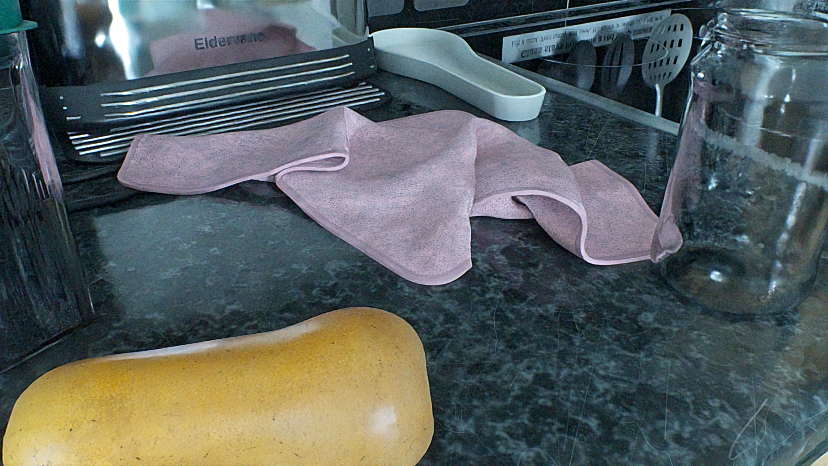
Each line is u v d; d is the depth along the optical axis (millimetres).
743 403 252
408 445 192
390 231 361
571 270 333
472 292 316
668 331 290
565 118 527
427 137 457
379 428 187
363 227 366
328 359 191
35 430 186
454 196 369
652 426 242
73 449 184
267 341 205
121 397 190
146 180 406
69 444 185
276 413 188
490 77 588
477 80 597
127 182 402
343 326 201
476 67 607
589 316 300
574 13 883
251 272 331
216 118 515
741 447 233
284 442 188
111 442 186
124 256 344
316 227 371
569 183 360
